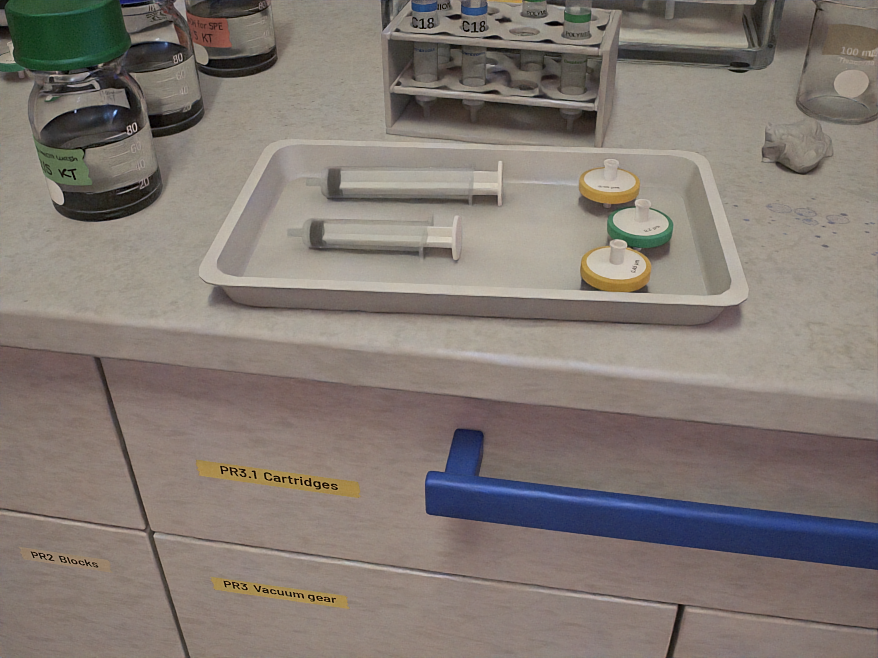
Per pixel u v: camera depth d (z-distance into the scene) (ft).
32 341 1.348
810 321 1.263
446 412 1.416
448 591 1.675
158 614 1.896
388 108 1.726
